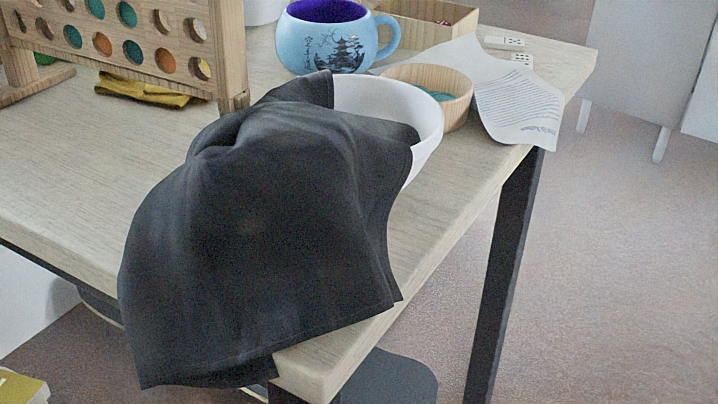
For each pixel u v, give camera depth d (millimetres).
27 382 685
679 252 1682
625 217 1803
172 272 395
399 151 412
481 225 1751
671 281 1588
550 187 1917
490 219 1775
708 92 1838
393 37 716
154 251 397
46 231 465
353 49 660
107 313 1303
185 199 373
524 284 1561
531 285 1558
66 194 503
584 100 2129
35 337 1374
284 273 365
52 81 656
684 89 1877
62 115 609
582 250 1676
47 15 564
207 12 482
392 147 407
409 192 521
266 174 344
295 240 355
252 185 347
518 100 665
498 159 568
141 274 402
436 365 1346
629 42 1929
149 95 626
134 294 406
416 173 493
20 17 601
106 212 486
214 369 395
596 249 1681
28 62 631
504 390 1298
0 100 611
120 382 1284
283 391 450
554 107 663
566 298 1525
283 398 454
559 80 712
